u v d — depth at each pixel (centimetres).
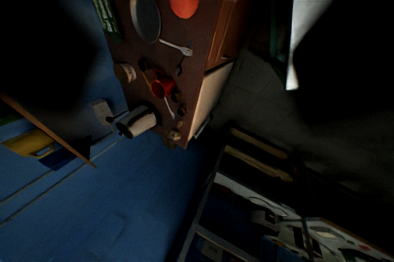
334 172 128.3
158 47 39.6
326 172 133.2
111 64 54.2
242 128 146.5
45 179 50.1
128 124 49.5
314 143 117.1
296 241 88.7
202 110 73.4
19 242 50.4
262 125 131.1
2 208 40.2
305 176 103.1
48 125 43.0
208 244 75.8
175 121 64.2
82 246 79.9
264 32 79.8
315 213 80.2
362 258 75.8
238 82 111.6
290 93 97.9
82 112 52.5
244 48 91.4
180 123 61.3
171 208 113.2
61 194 60.5
